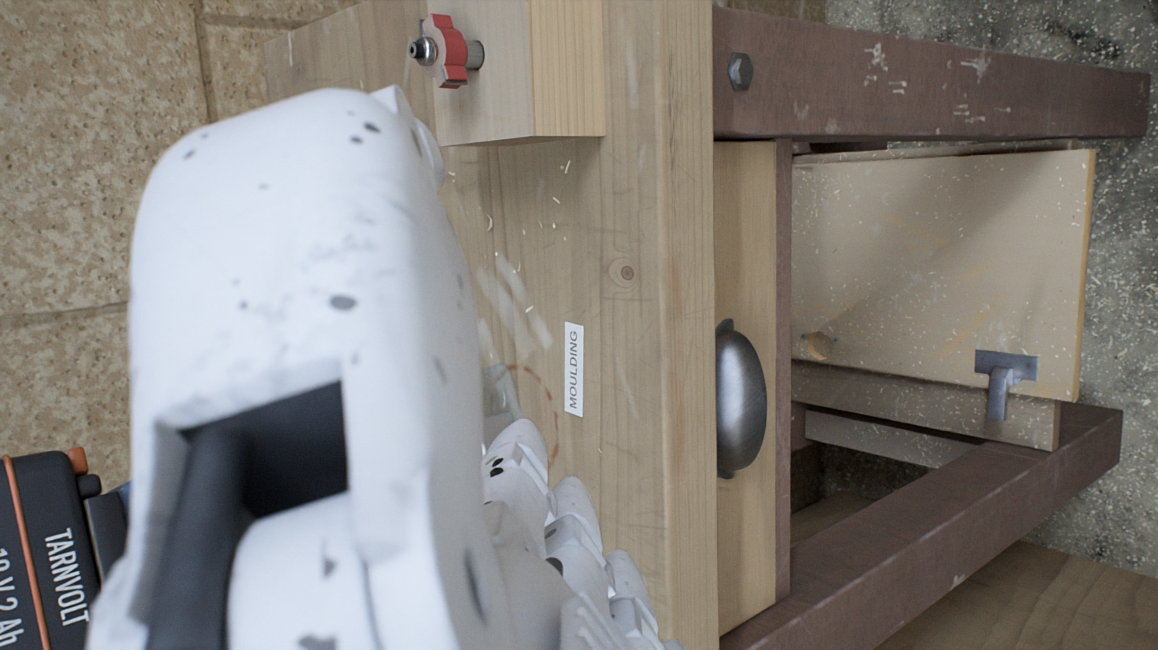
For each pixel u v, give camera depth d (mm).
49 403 616
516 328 474
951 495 758
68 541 339
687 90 379
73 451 367
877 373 993
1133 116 900
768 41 471
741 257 509
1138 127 915
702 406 411
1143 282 961
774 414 550
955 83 625
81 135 611
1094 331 1007
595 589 142
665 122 371
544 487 158
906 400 970
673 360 393
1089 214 794
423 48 367
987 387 879
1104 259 988
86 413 633
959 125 637
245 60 682
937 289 904
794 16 1164
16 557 327
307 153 52
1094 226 990
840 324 1001
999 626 906
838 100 524
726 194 493
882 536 679
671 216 381
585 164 409
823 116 515
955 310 893
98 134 618
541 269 448
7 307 593
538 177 439
